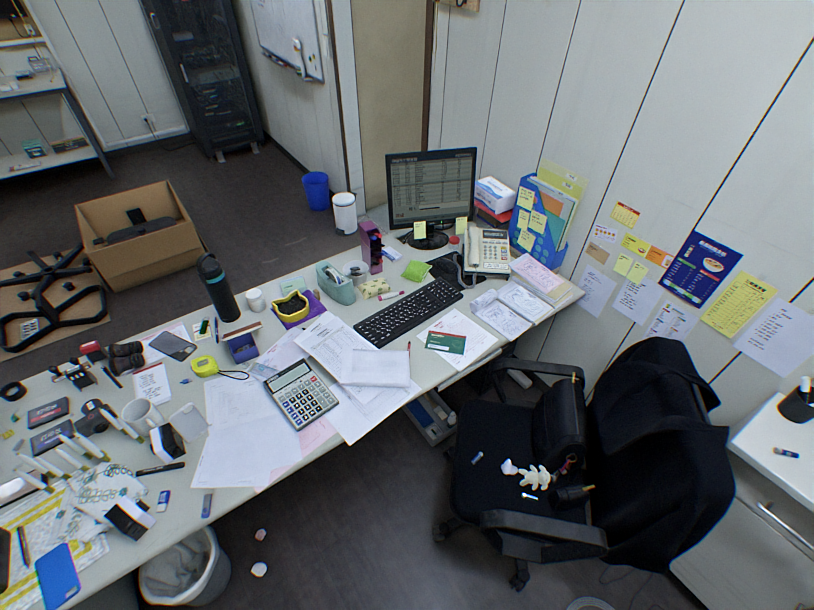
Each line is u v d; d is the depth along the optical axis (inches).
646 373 43.14
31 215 132.92
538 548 51.02
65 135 148.73
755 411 47.85
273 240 122.95
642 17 43.11
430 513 68.87
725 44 38.50
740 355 49.20
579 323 68.82
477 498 52.55
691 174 45.45
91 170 154.32
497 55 60.17
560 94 54.44
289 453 45.70
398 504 69.89
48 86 124.45
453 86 70.17
